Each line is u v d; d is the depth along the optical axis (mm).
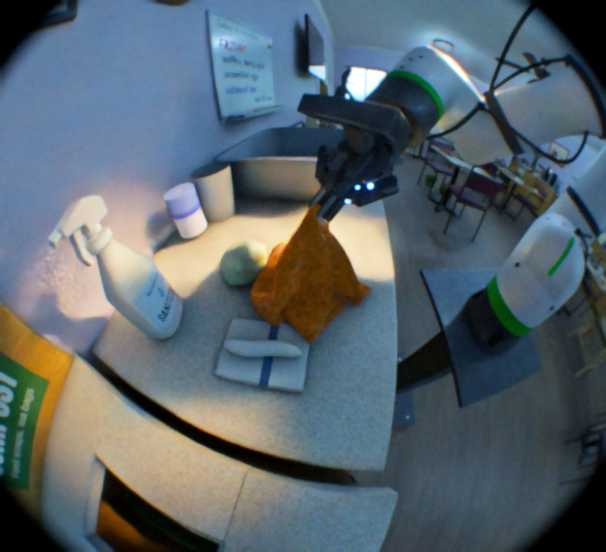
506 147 147
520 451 407
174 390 237
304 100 173
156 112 303
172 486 118
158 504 94
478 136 173
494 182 1199
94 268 272
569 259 91
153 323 252
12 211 78
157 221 429
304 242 243
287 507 117
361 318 311
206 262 406
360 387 241
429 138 207
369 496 118
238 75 507
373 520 95
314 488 134
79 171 189
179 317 309
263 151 735
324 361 269
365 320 308
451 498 415
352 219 487
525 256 170
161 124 335
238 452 238
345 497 122
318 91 1921
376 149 203
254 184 518
